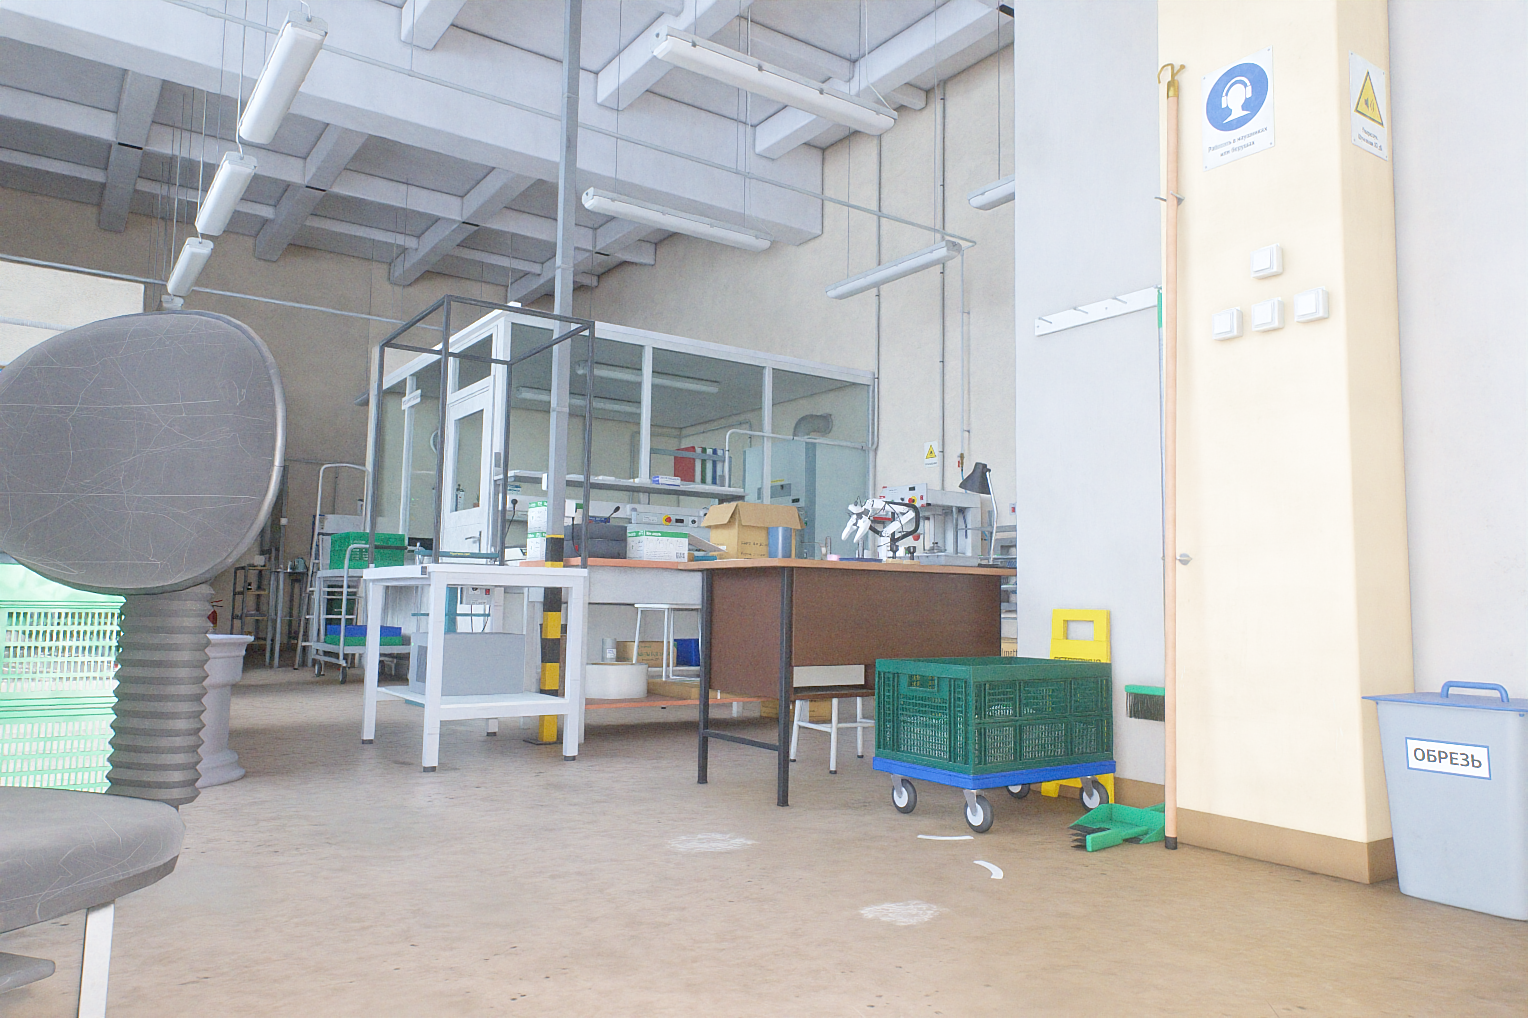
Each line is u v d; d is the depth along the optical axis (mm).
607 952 1833
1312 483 2568
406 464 8561
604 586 4652
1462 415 2565
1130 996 1670
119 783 1113
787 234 9489
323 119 7386
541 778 3616
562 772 3749
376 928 1951
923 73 8182
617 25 7577
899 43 7593
